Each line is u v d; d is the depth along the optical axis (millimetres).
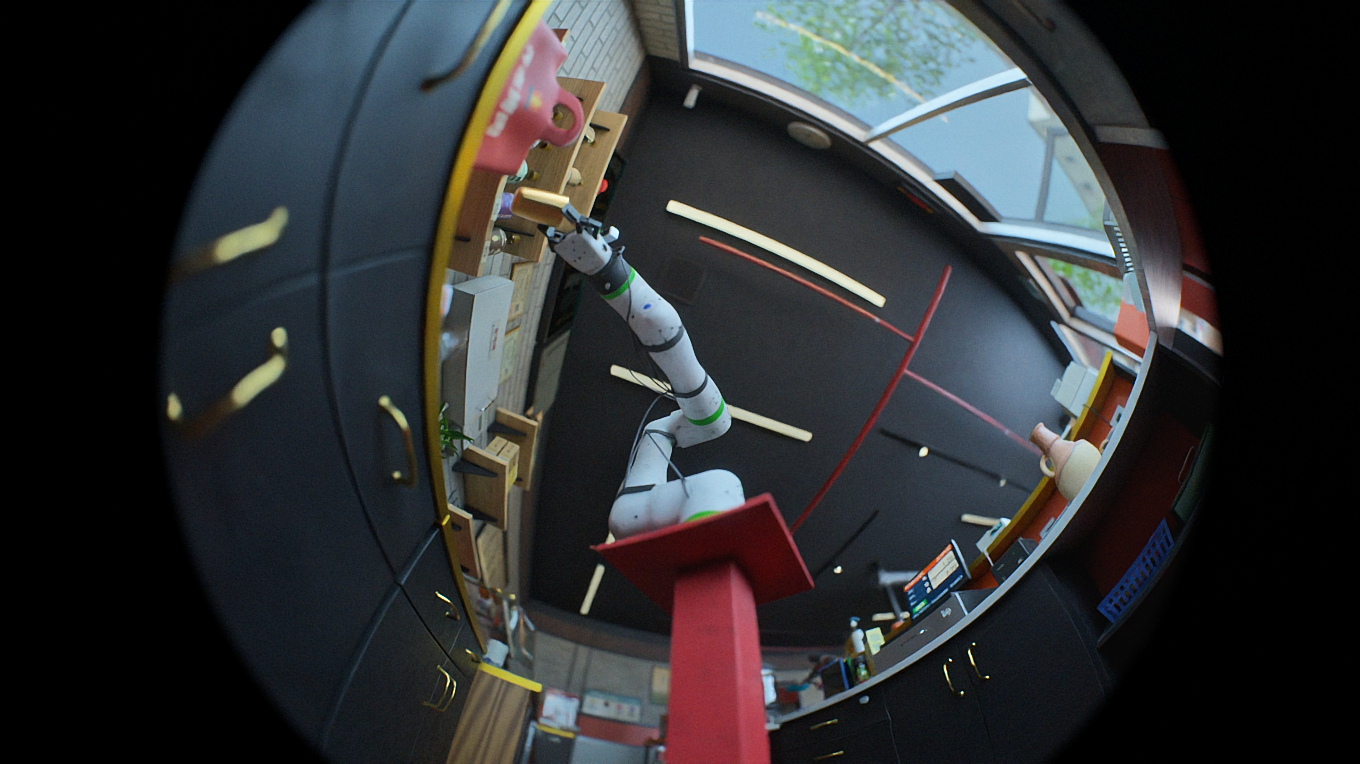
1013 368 2535
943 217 1846
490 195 572
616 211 2183
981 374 2580
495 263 1083
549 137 446
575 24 644
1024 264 1499
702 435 1040
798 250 2259
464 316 890
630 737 2687
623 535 671
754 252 2280
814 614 4244
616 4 724
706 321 2492
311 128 70
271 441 116
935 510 3321
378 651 239
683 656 355
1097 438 550
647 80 1549
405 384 329
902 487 3135
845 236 2194
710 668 324
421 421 386
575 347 2595
